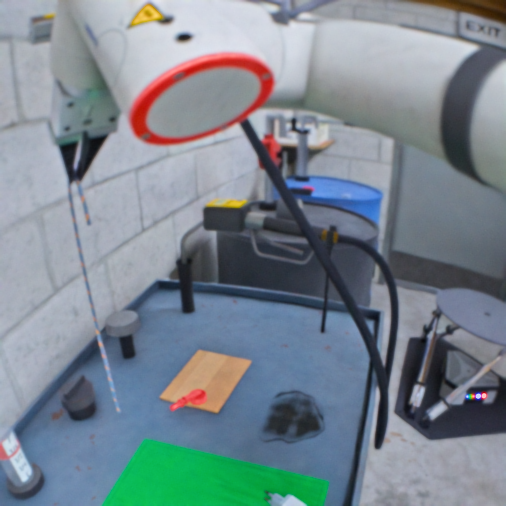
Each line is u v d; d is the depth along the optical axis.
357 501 0.641
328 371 0.903
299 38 0.149
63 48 0.176
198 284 1.165
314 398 0.843
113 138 0.836
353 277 1.239
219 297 1.148
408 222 2.709
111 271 1.042
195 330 1.028
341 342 0.981
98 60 0.147
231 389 0.860
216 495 0.687
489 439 1.881
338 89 0.164
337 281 0.696
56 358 0.932
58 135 0.287
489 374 2.036
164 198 1.173
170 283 1.190
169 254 1.318
